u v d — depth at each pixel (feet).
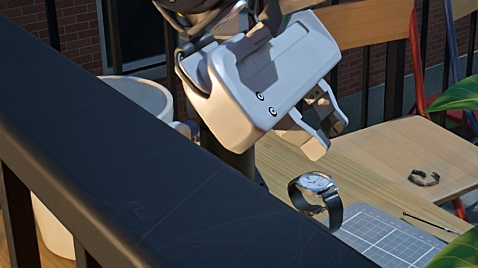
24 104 1.042
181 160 0.898
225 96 1.692
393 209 2.717
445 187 4.791
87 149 0.919
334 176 2.938
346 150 5.234
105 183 0.842
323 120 2.068
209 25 1.947
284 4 1.859
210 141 2.689
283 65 1.946
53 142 0.935
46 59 1.213
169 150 0.922
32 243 1.390
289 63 1.977
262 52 1.922
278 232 0.758
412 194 2.822
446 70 7.140
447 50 7.073
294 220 0.780
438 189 4.765
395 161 5.103
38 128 0.971
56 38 4.297
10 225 1.352
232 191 0.833
